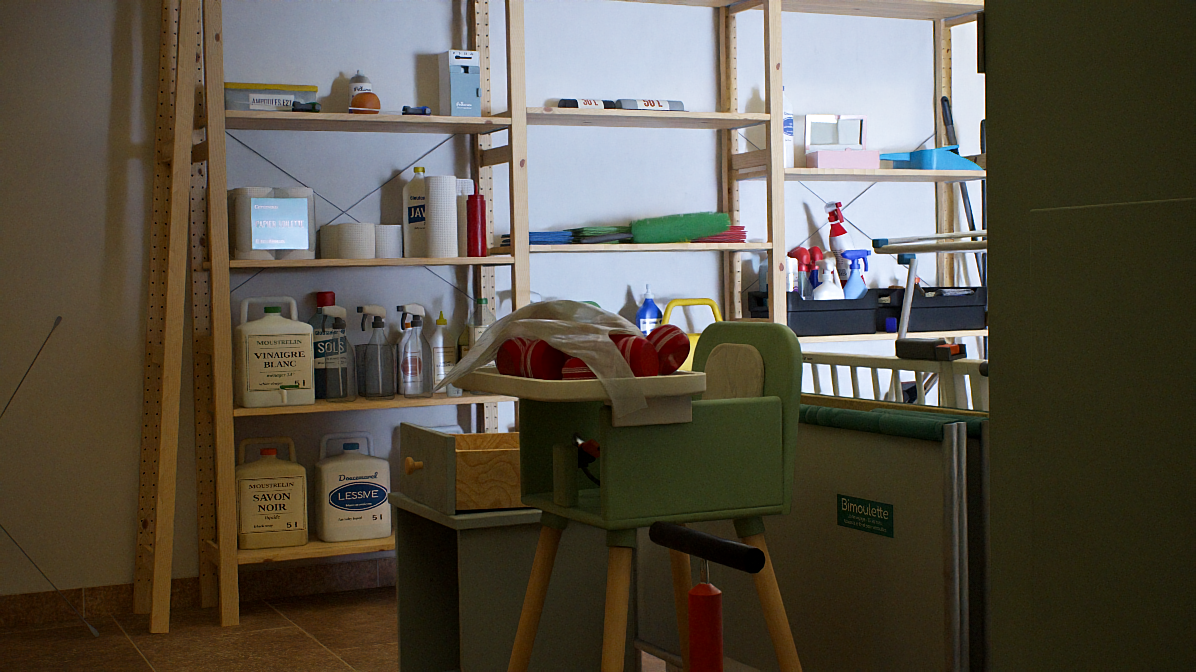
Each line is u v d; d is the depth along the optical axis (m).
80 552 4.207
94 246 4.205
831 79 5.171
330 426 4.488
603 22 4.820
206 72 4.011
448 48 4.611
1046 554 1.514
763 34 5.059
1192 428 1.342
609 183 4.840
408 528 2.955
